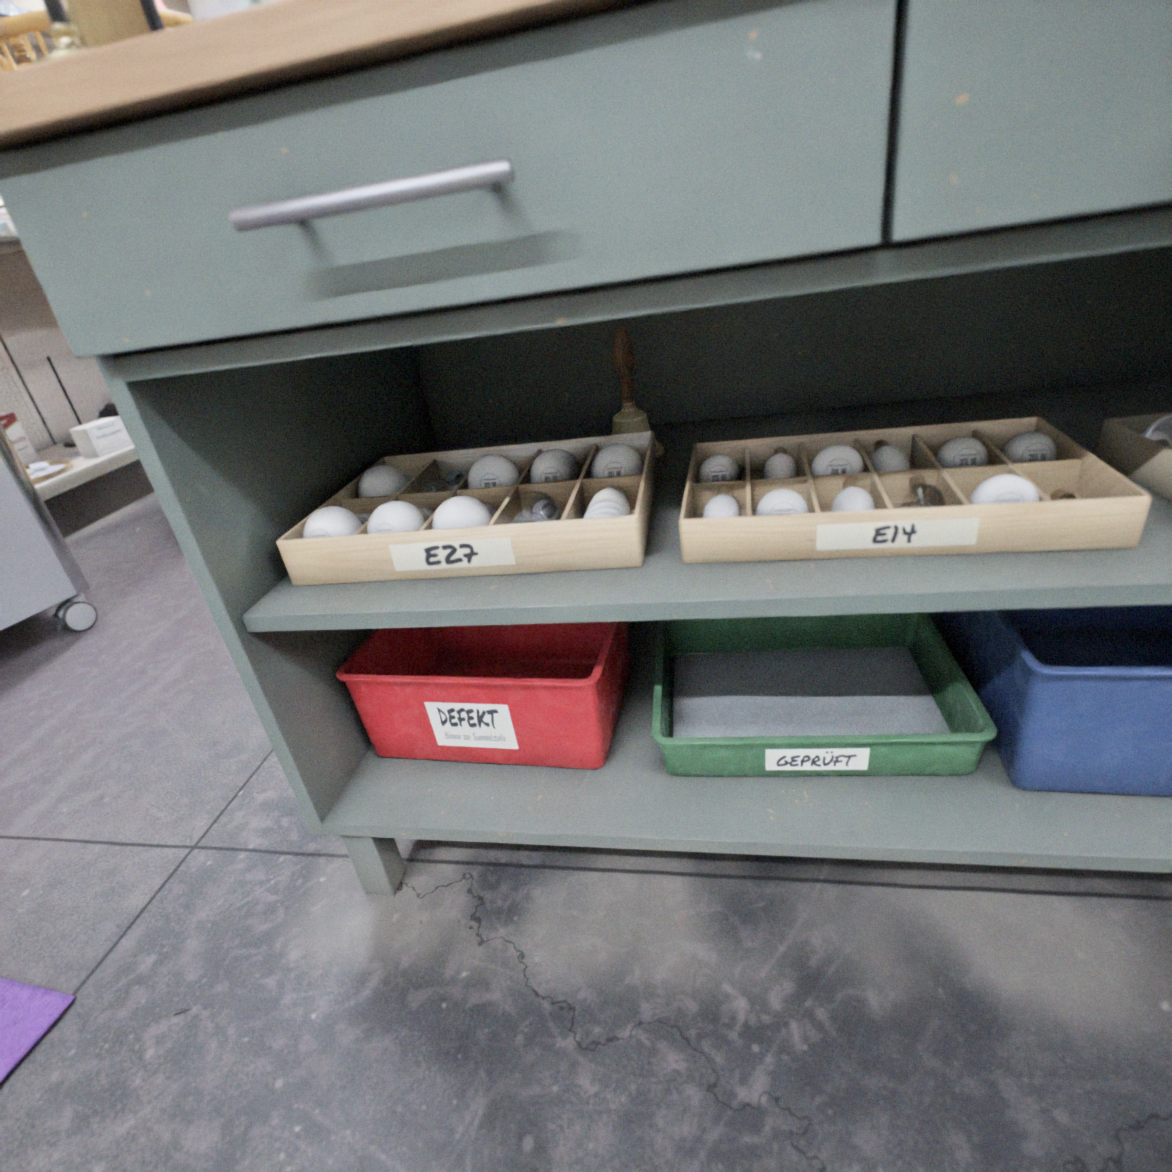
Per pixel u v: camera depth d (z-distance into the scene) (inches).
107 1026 28.46
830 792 26.99
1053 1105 21.46
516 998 27.02
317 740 29.51
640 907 29.80
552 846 33.48
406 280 16.97
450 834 28.34
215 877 34.83
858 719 29.86
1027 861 23.56
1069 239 14.83
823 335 36.13
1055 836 23.79
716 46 13.68
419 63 14.71
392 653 34.66
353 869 34.00
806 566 22.26
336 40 14.12
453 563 25.04
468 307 18.16
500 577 24.85
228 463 24.88
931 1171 20.48
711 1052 24.26
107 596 70.45
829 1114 22.12
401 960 29.21
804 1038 24.22
